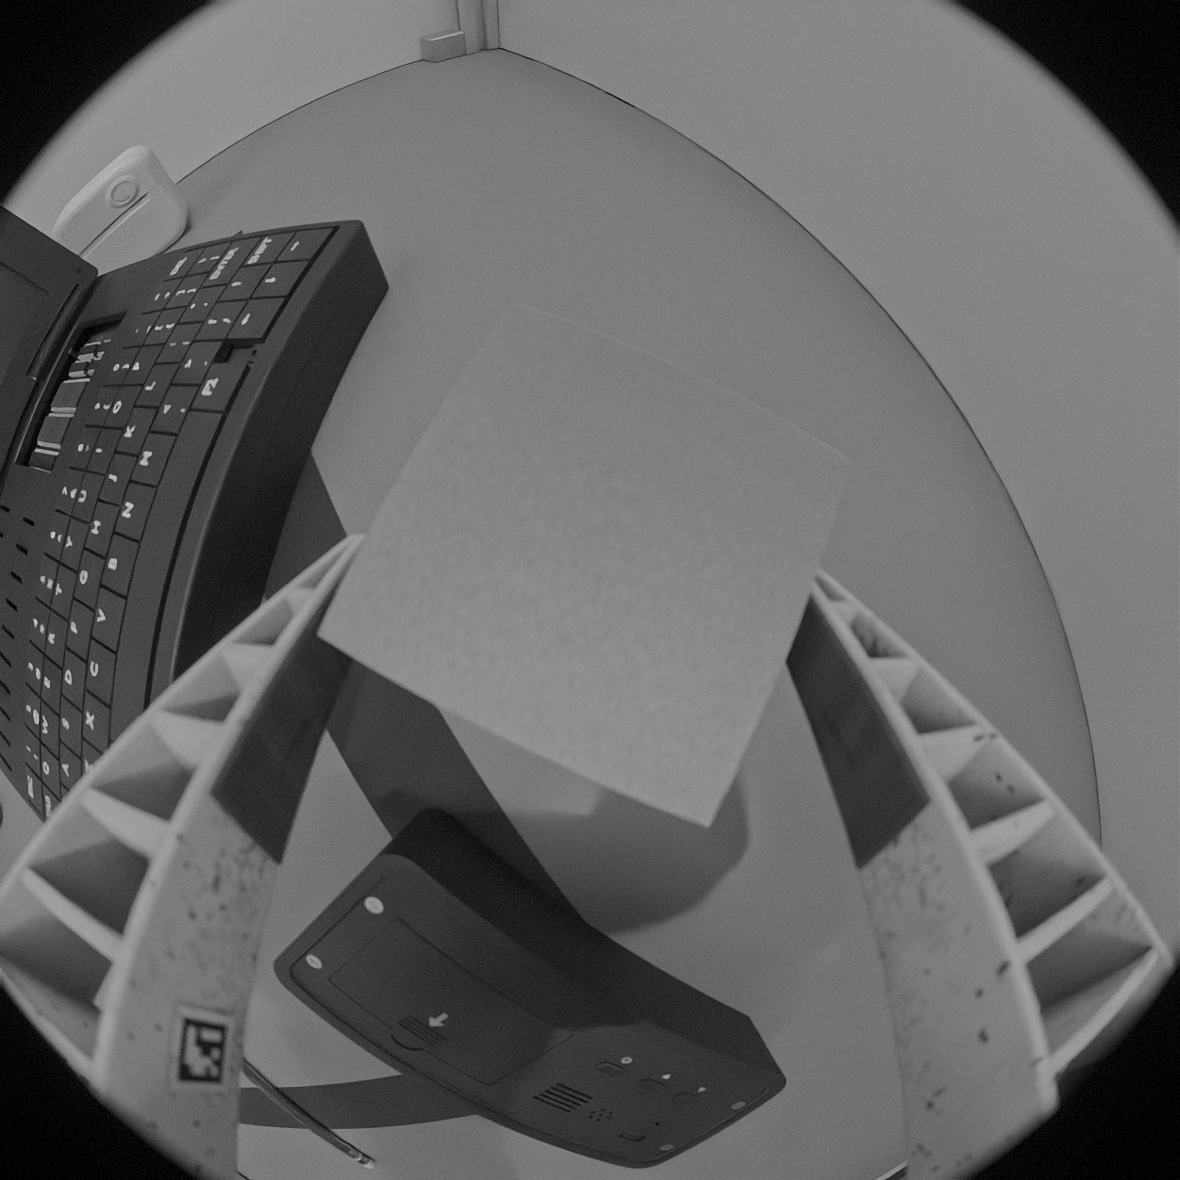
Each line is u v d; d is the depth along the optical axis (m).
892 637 0.069
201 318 0.108
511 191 0.164
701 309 0.157
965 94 0.051
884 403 0.156
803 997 0.123
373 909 0.090
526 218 0.161
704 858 0.131
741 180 0.174
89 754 0.087
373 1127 0.101
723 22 0.092
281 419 0.120
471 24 0.164
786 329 0.158
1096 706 0.135
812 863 0.131
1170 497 0.069
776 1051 0.118
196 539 0.099
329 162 0.168
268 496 0.125
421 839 0.104
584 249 0.159
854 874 0.131
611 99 0.184
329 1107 0.101
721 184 0.172
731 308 0.158
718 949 0.126
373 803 0.128
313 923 0.087
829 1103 0.111
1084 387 0.091
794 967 0.125
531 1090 0.082
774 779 0.135
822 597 0.078
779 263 0.164
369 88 0.186
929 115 0.071
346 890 0.089
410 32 0.161
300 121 0.179
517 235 0.159
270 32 0.094
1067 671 0.146
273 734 0.055
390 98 0.182
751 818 0.133
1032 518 0.147
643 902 0.128
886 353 0.161
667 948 0.126
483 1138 0.105
